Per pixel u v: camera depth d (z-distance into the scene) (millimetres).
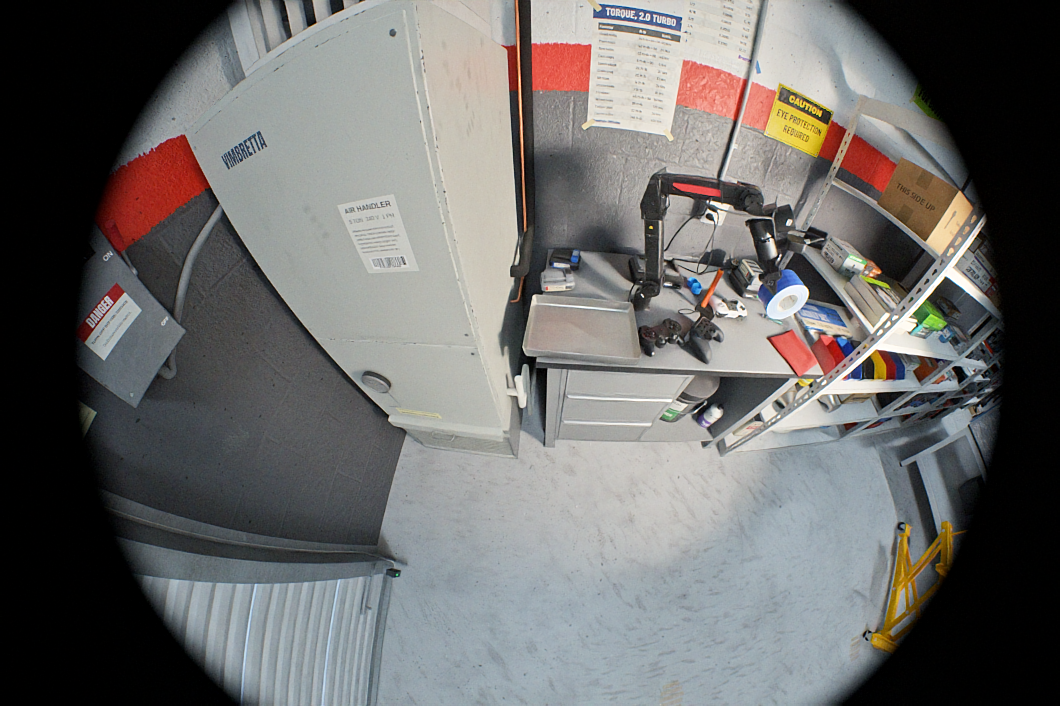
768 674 526
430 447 1456
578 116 713
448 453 1449
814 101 441
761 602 811
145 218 175
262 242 384
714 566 996
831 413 1031
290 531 596
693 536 1116
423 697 600
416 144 277
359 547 939
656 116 671
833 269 739
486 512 1250
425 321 564
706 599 892
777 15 271
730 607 837
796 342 772
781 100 493
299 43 137
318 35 137
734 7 307
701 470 1342
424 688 634
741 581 914
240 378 496
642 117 684
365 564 822
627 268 1028
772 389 893
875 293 512
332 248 410
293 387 704
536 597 981
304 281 477
